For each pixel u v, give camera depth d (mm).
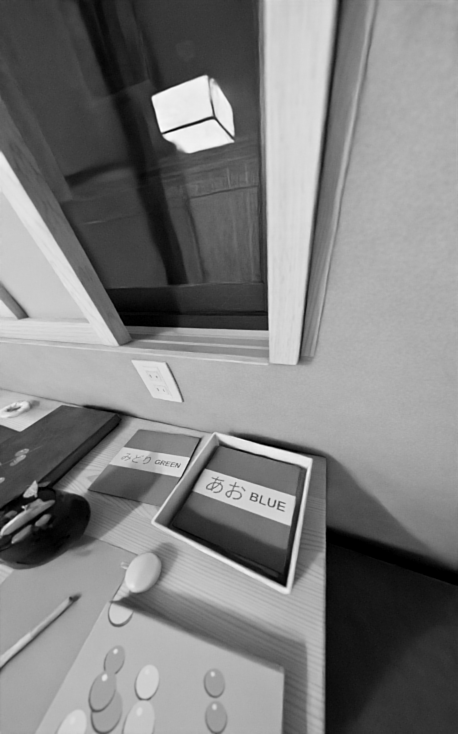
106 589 253
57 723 169
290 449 408
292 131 117
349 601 498
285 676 193
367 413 282
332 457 383
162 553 280
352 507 508
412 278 168
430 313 180
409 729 362
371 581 523
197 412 420
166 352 282
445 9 96
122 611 221
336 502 516
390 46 106
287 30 97
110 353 370
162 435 457
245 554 254
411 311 184
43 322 331
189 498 318
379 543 628
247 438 431
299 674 193
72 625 230
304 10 92
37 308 347
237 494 317
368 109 120
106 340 312
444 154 123
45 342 363
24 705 190
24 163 190
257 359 243
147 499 338
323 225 159
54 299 318
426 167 128
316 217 158
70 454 395
